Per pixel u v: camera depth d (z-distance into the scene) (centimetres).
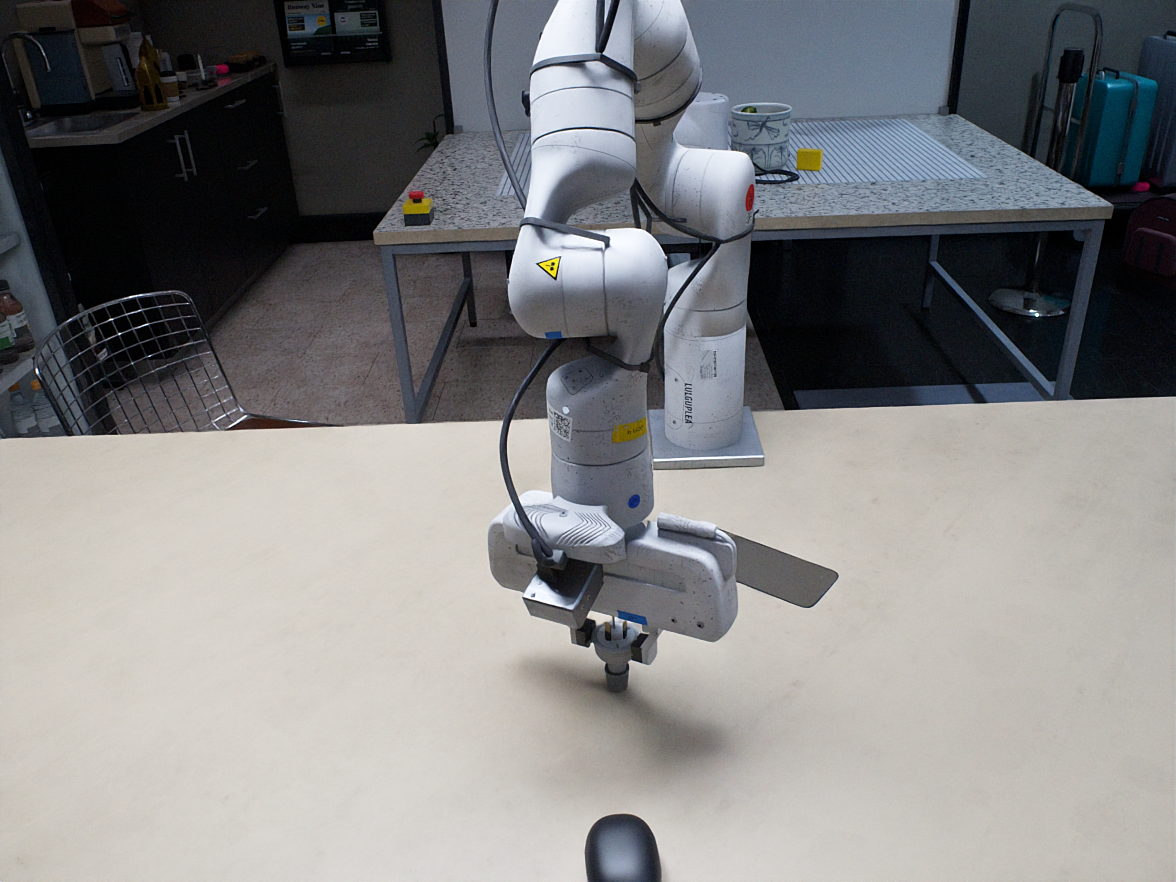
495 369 359.2
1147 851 63.6
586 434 65.3
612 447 65.8
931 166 285.1
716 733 74.8
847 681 79.2
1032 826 65.8
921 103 354.9
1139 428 114.0
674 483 107.9
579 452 66.1
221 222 405.6
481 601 90.8
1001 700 76.4
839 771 70.9
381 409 333.9
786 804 68.6
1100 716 74.4
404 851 66.5
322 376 360.8
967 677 78.9
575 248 61.3
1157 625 83.2
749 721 75.8
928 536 96.7
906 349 358.2
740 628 85.7
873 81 351.6
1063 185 260.8
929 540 96.0
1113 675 78.2
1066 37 463.6
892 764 71.3
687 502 104.3
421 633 87.1
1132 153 438.0
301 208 508.9
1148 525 96.5
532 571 75.7
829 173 282.7
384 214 508.1
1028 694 76.8
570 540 64.6
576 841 66.6
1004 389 323.2
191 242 375.7
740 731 74.9
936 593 88.7
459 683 81.1
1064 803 67.4
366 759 74.1
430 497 107.7
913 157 296.1
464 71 353.3
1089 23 460.4
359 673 82.7
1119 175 442.9
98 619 90.9
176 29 466.9
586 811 68.9
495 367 360.8
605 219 250.5
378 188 503.4
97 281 342.3
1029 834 65.3
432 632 87.1
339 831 68.2
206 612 91.1
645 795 69.9
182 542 101.9
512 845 66.6
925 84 351.6
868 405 317.5
